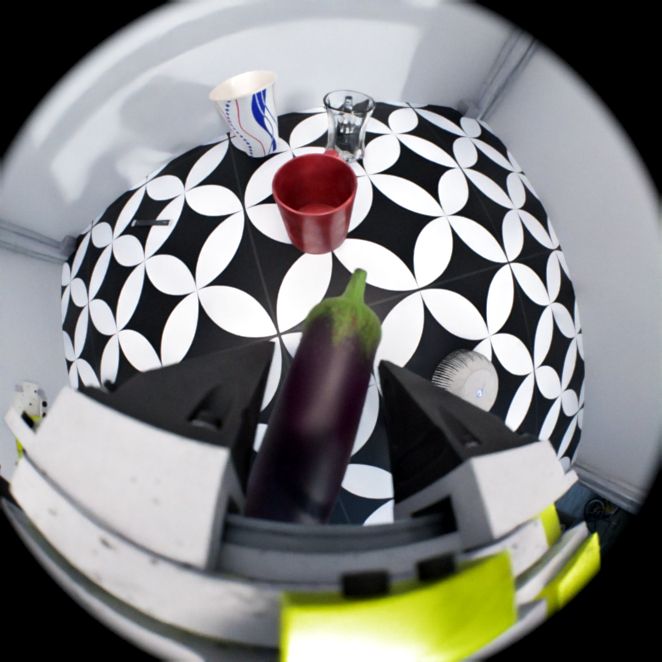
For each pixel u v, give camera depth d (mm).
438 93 240
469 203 271
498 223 269
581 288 240
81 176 166
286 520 65
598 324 208
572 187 167
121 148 183
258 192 275
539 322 264
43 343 213
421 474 50
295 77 198
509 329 265
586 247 196
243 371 61
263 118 197
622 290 128
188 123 219
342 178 200
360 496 263
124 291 275
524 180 271
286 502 67
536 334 264
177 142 248
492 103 207
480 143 274
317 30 102
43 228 172
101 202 258
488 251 268
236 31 76
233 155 278
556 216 245
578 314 262
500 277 267
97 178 200
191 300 273
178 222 276
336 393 74
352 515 262
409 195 272
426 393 70
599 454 171
